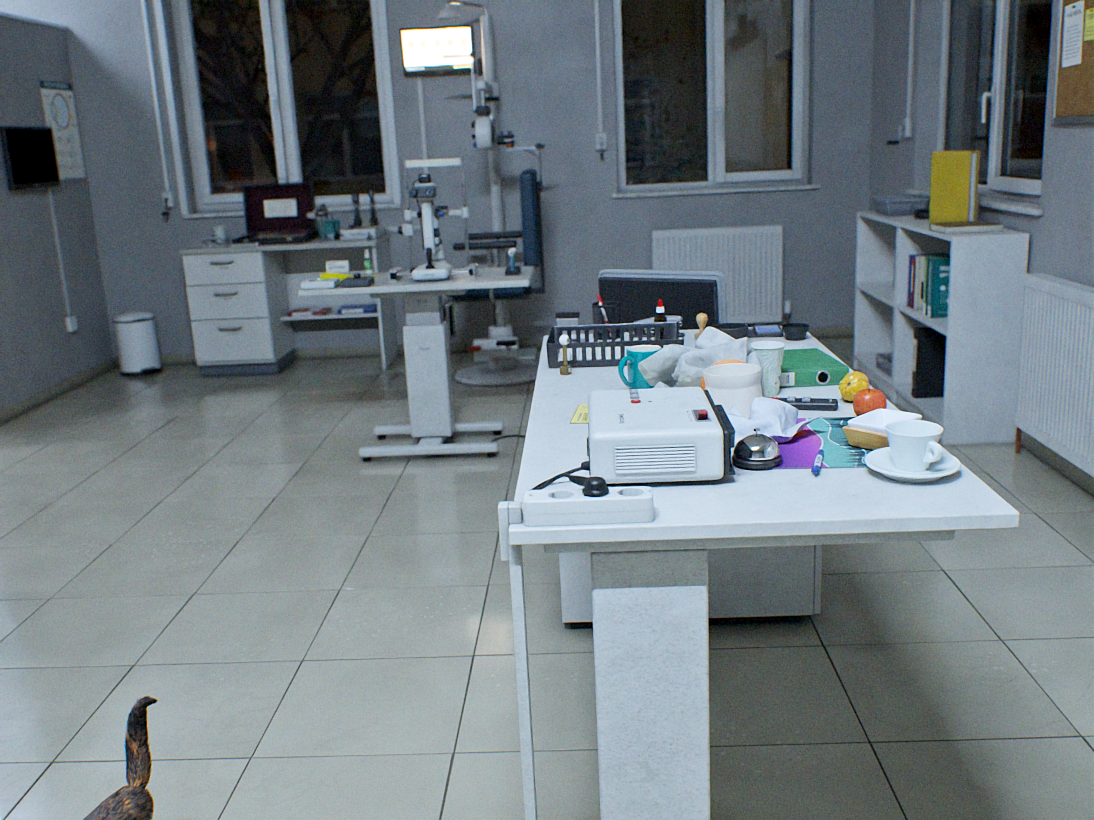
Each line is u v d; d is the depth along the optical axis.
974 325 4.277
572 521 1.580
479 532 3.682
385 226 6.682
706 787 1.720
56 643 2.986
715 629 2.879
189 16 6.499
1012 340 4.287
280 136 6.649
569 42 6.372
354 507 4.001
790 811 2.095
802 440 1.945
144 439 5.120
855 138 6.459
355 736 2.441
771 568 2.837
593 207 6.613
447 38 6.308
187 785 2.281
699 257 6.572
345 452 4.733
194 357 6.926
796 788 2.167
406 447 4.553
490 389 5.803
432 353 4.574
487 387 5.854
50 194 6.155
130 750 1.937
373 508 3.980
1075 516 3.557
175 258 6.775
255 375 6.475
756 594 2.858
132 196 6.684
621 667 1.671
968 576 3.132
